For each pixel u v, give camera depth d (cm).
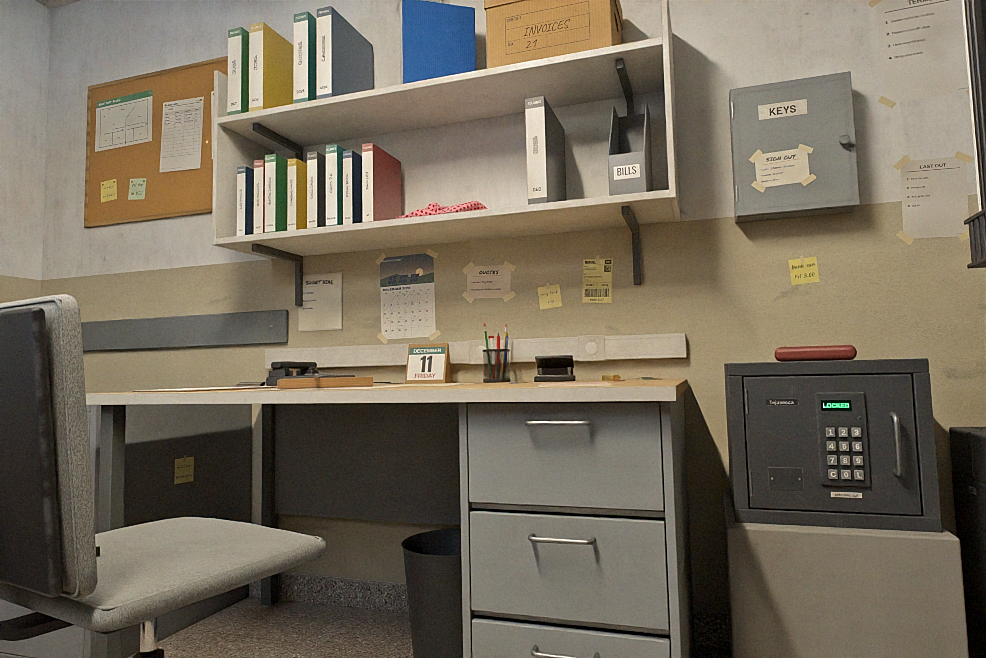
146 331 246.3
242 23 243.9
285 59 216.4
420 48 194.8
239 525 131.6
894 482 134.7
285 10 237.9
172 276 246.5
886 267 169.3
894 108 171.3
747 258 180.5
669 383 130.7
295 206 203.1
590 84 185.5
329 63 196.8
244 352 233.4
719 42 187.0
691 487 181.2
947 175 166.1
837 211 170.9
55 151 271.5
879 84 172.8
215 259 240.5
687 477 181.7
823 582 134.0
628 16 196.2
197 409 205.8
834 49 177.0
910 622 128.6
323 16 198.7
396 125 212.9
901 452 131.8
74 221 265.2
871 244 170.8
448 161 212.3
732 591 139.4
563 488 124.7
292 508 216.8
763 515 142.1
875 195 171.3
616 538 120.8
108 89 262.7
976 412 160.8
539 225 188.3
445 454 200.4
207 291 240.7
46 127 274.3
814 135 168.9
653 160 190.8
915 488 133.4
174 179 248.2
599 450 122.9
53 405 88.8
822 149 168.1
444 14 197.9
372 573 211.1
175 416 197.2
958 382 162.5
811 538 135.2
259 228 206.2
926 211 167.0
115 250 256.9
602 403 123.4
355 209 198.1
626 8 196.5
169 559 110.1
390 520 204.9
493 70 177.8
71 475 88.3
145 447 186.3
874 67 173.5
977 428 151.7
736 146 175.0
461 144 211.2
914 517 133.0
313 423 216.4
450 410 200.8
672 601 116.9
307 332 225.4
